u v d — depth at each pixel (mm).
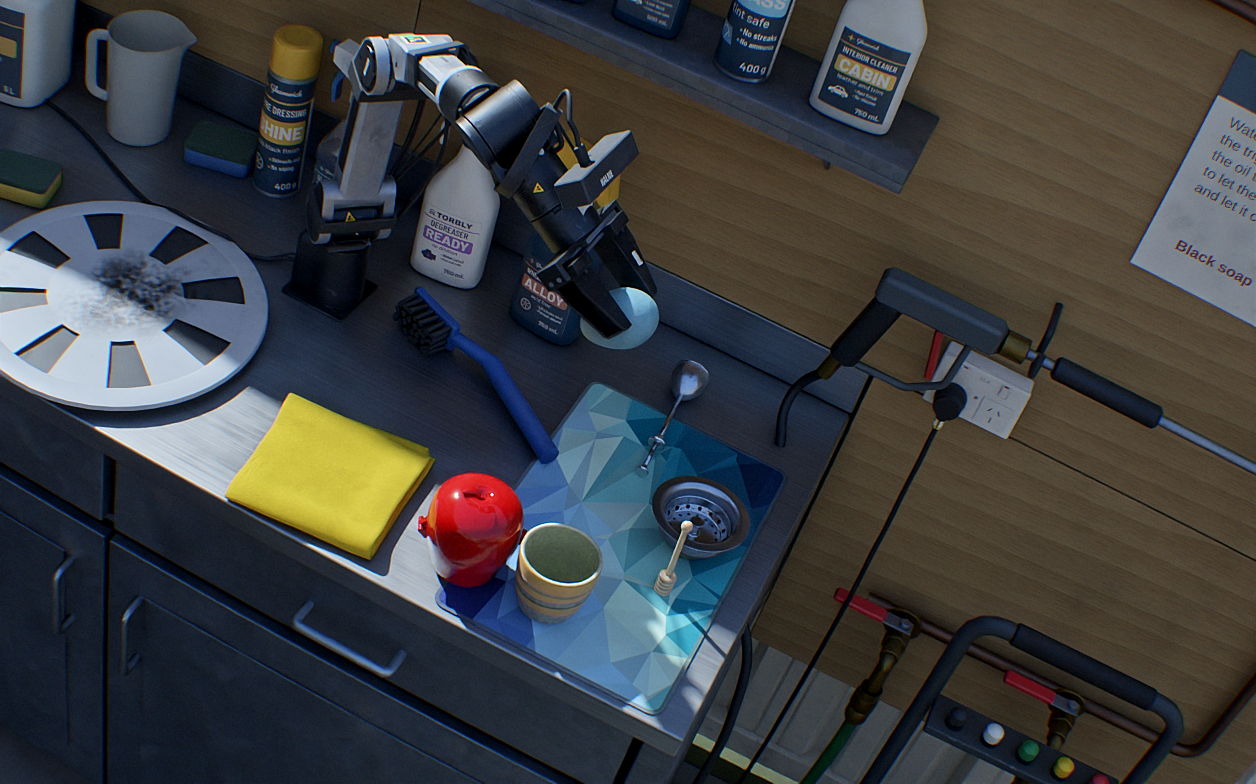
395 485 1812
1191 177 1735
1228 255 1768
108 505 1895
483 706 1795
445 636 1734
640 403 2033
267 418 1861
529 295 2050
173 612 1937
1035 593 2162
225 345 1907
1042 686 2164
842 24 1692
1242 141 1684
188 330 1907
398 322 2034
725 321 2116
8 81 2131
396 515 1800
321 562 1748
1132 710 2209
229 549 1819
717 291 2092
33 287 1886
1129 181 1774
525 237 2168
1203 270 1792
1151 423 1822
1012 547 2134
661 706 1702
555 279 1505
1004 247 1889
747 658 2001
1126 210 1796
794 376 2122
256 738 2017
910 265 1955
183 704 2044
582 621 1759
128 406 1796
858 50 1696
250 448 1821
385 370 1967
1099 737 2262
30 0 2049
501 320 2085
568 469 1920
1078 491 2041
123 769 2224
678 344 2137
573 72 1989
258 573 1823
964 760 2578
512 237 2176
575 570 1758
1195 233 1771
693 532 1860
